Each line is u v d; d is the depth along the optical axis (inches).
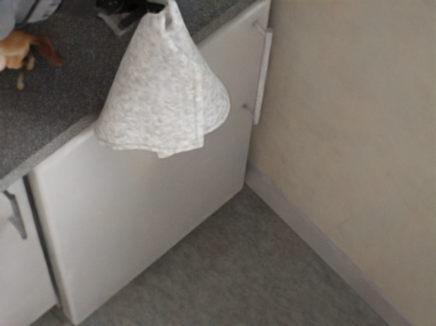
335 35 74.77
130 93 60.27
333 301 99.52
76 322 94.65
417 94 71.07
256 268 100.74
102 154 72.75
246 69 81.16
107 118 62.87
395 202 83.38
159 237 94.51
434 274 85.73
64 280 85.10
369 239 91.49
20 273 81.17
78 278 86.69
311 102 84.13
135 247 91.66
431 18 64.39
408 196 81.05
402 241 86.66
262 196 103.60
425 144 74.28
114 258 89.69
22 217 74.27
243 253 101.41
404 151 77.26
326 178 90.71
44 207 72.64
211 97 61.80
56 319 97.36
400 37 68.42
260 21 76.48
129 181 79.88
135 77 59.07
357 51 73.77
